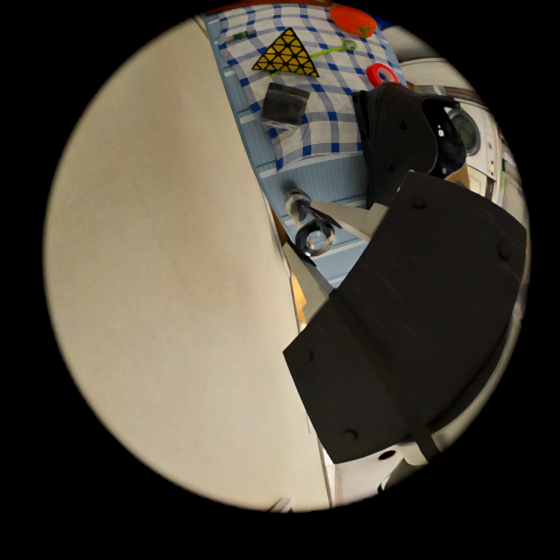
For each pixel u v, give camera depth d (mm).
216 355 142
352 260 348
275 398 245
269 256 694
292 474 94
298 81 136
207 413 82
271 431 159
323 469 240
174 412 52
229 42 66
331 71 122
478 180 423
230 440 78
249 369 202
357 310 52
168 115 107
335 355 51
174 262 124
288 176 229
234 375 157
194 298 141
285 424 223
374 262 54
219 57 86
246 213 461
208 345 136
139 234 83
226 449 63
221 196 283
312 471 161
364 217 79
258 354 258
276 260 902
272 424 176
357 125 182
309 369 56
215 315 171
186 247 149
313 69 107
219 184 282
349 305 56
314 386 50
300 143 199
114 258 56
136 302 69
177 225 138
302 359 60
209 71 228
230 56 90
